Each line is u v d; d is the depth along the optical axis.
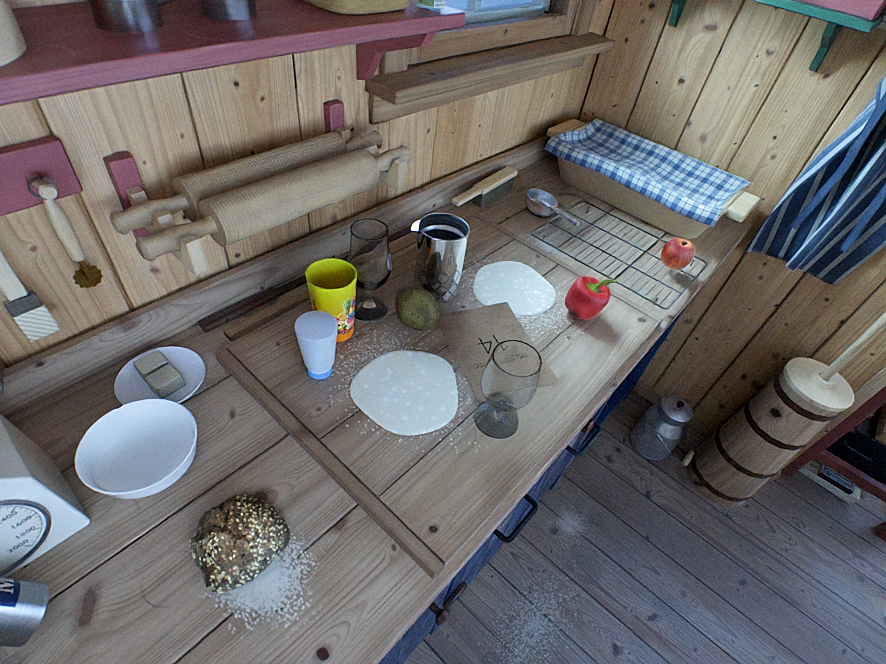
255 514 0.585
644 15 1.297
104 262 0.687
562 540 1.490
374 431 0.707
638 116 1.441
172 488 0.633
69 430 0.672
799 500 1.688
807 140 1.194
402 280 0.957
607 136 1.419
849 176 1.164
